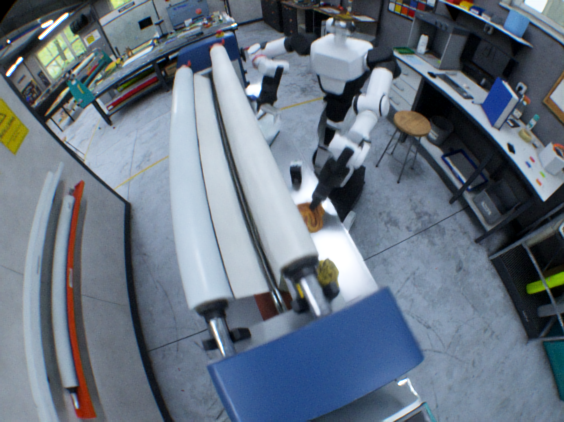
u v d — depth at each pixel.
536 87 1.081
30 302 0.458
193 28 2.433
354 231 1.898
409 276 1.756
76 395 0.494
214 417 1.255
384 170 2.167
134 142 2.393
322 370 0.337
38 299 0.482
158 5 2.608
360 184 1.883
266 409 0.305
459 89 1.433
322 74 0.883
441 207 2.024
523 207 1.250
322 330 0.364
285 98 2.635
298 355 0.346
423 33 1.584
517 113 1.332
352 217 1.726
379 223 1.934
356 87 0.934
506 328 1.565
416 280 1.744
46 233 0.711
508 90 1.009
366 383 0.329
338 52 0.755
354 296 0.809
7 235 0.366
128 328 1.315
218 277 0.477
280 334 0.520
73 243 0.884
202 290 0.437
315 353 0.349
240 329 0.463
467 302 1.670
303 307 0.423
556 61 0.778
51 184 0.764
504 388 1.343
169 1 2.690
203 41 0.932
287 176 1.009
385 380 0.331
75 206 0.962
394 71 0.791
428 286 1.725
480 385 1.379
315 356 0.347
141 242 1.796
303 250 0.429
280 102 2.597
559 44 0.662
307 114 2.490
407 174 2.161
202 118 0.801
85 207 1.192
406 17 1.795
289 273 0.432
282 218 0.452
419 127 1.589
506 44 1.081
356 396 0.320
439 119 2.016
